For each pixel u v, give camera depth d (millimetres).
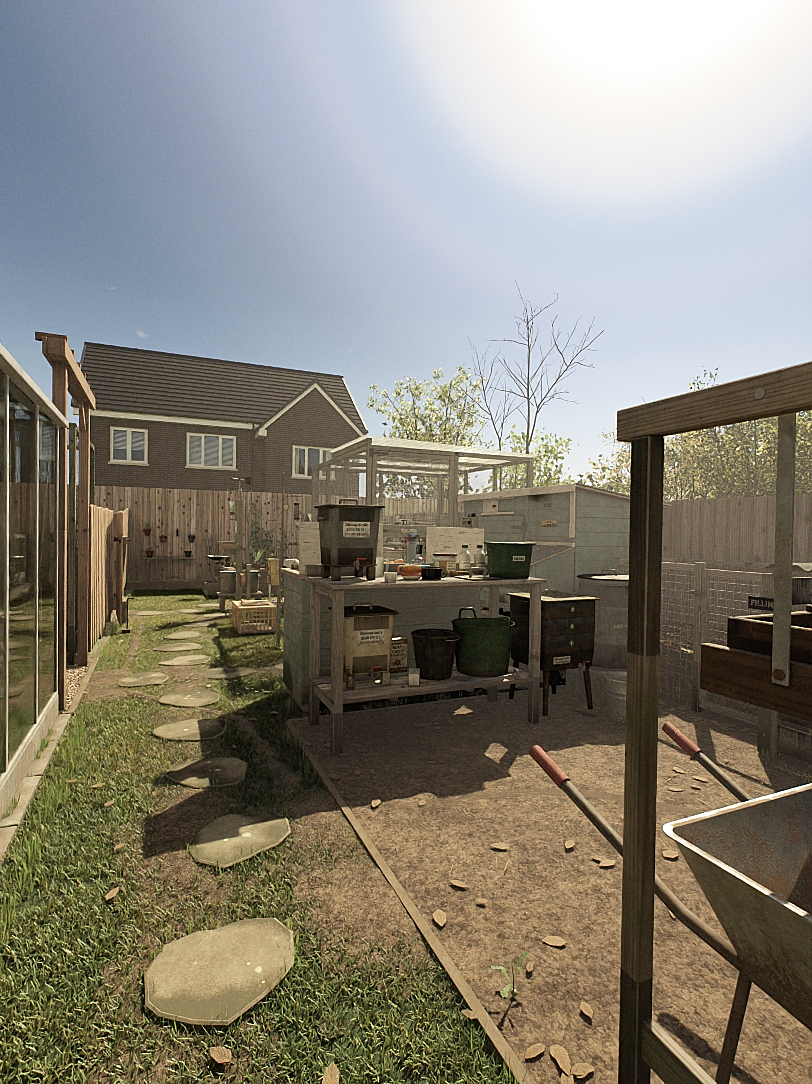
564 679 4211
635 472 1018
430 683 3081
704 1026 1263
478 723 3217
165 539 9950
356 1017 1292
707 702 3418
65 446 3331
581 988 1358
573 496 4167
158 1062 1164
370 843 1966
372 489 5329
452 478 5681
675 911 1110
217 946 1469
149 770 2550
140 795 2330
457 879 1776
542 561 4056
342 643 2746
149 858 1870
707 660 958
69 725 3155
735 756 2822
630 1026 1020
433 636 3368
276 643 5225
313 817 2144
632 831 1019
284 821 2102
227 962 1415
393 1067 1159
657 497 1001
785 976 914
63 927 1557
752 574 3164
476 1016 1269
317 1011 1295
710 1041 1224
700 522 4322
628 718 1030
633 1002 1014
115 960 1440
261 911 1621
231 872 1815
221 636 5707
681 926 1578
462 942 1514
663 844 2003
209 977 1367
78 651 4402
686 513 4433
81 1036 1228
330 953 1472
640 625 1005
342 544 2925
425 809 2221
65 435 3330
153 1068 1153
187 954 1440
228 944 1477
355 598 3483
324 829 2069
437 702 3603
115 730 3068
